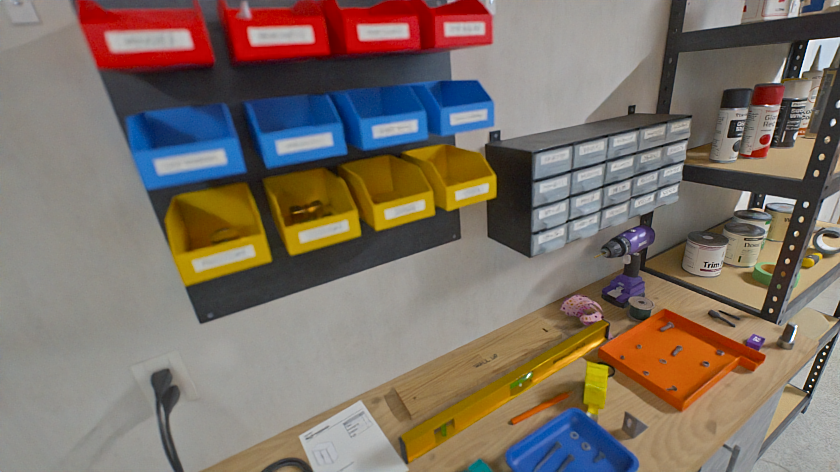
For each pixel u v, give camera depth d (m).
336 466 0.703
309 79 0.604
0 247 0.483
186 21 0.374
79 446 0.602
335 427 0.785
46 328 0.533
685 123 0.922
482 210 0.880
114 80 0.487
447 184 0.740
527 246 0.786
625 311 1.057
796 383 1.825
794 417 1.593
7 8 0.422
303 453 0.736
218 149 0.422
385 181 0.716
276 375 0.741
